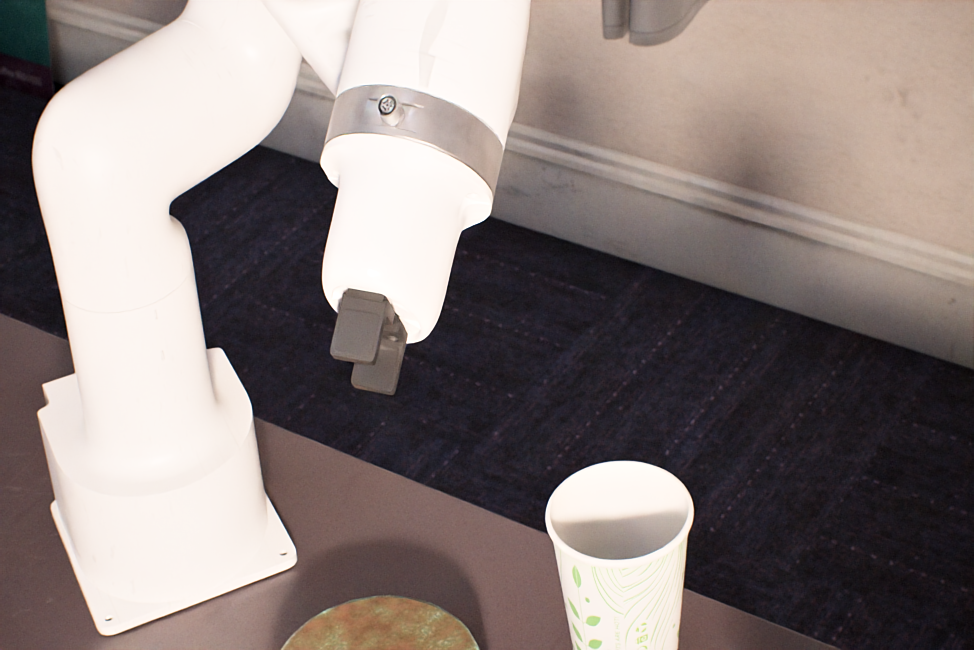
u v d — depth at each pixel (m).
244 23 1.204
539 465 2.880
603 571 1.103
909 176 2.905
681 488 1.138
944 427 2.862
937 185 2.884
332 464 1.371
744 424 2.909
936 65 2.800
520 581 1.266
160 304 1.205
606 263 3.252
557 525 1.147
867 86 2.881
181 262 1.212
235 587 1.281
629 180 3.186
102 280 1.186
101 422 1.241
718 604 1.234
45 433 1.288
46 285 3.349
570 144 3.237
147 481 1.242
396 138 0.887
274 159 3.593
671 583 1.121
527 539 1.295
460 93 0.897
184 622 1.263
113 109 1.159
